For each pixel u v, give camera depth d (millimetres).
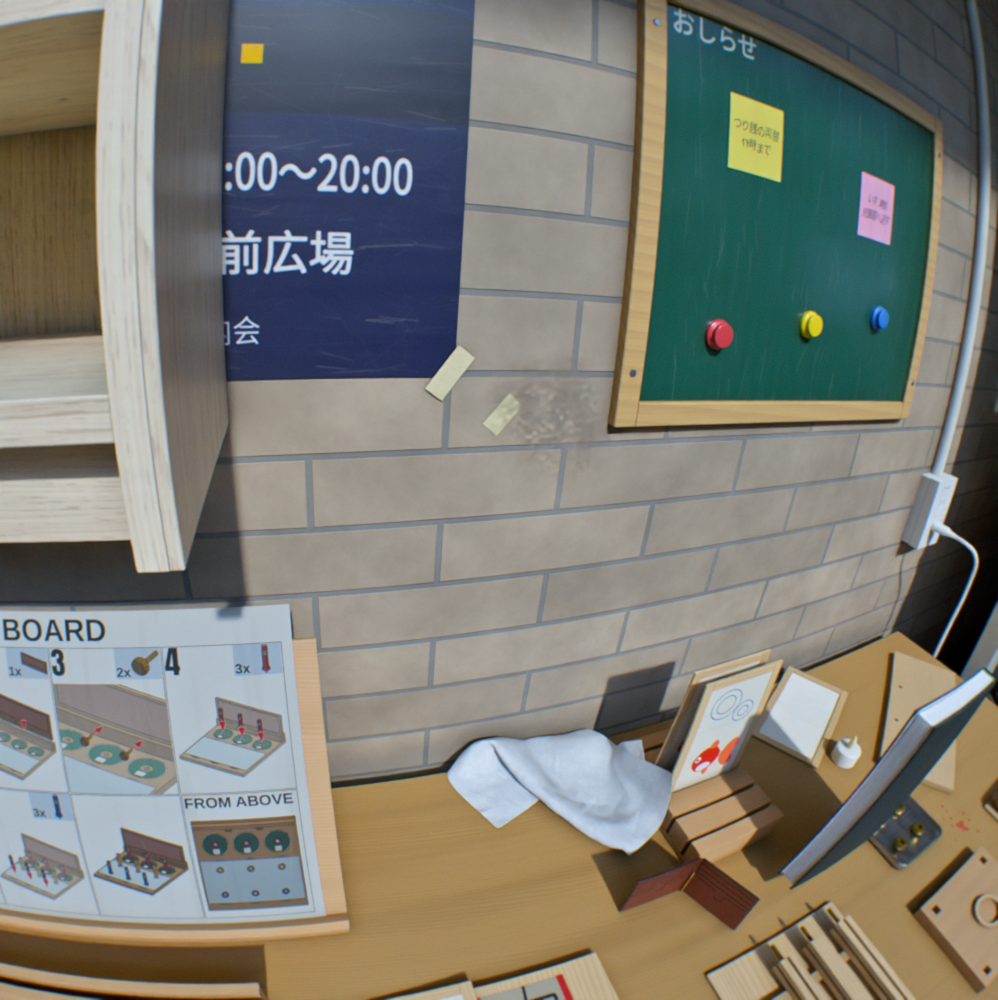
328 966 359
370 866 464
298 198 386
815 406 558
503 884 447
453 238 423
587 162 425
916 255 539
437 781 573
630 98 413
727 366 516
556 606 572
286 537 475
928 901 307
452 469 490
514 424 489
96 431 201
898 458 657
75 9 151
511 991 333
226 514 456
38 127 302
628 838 473
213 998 289
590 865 462
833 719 613
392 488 483
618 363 487
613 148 425
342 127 375
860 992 239
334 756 578
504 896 434
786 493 608
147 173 175
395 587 517
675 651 651
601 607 589
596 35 388
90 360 263
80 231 349
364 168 389
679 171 437
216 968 341
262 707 421
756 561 634
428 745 604
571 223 440
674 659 657
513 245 436
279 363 425
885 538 713
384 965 364
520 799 547
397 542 502
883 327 542
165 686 407
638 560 579
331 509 476
